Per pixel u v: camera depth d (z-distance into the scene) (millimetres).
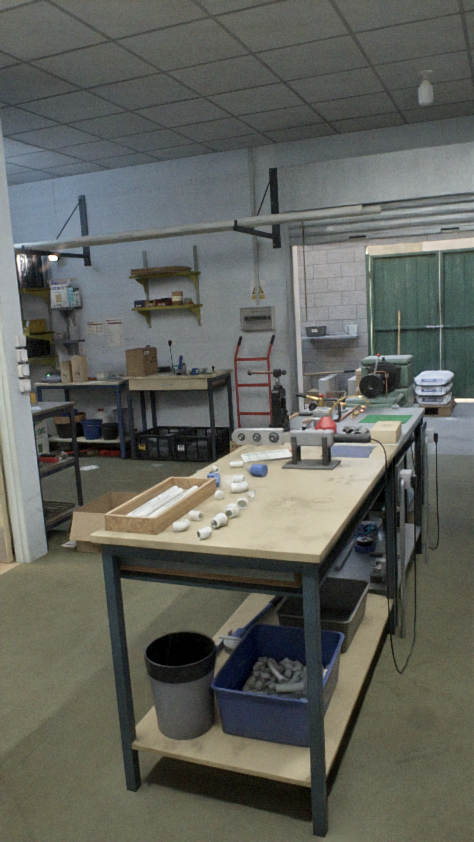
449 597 3291
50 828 1933
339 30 3686
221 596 3469
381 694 2514
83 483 5987
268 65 4179
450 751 2166
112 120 5174
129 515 1923
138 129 5481
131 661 2867
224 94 4710
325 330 9608
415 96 5000
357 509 2185
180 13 3354
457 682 2558
